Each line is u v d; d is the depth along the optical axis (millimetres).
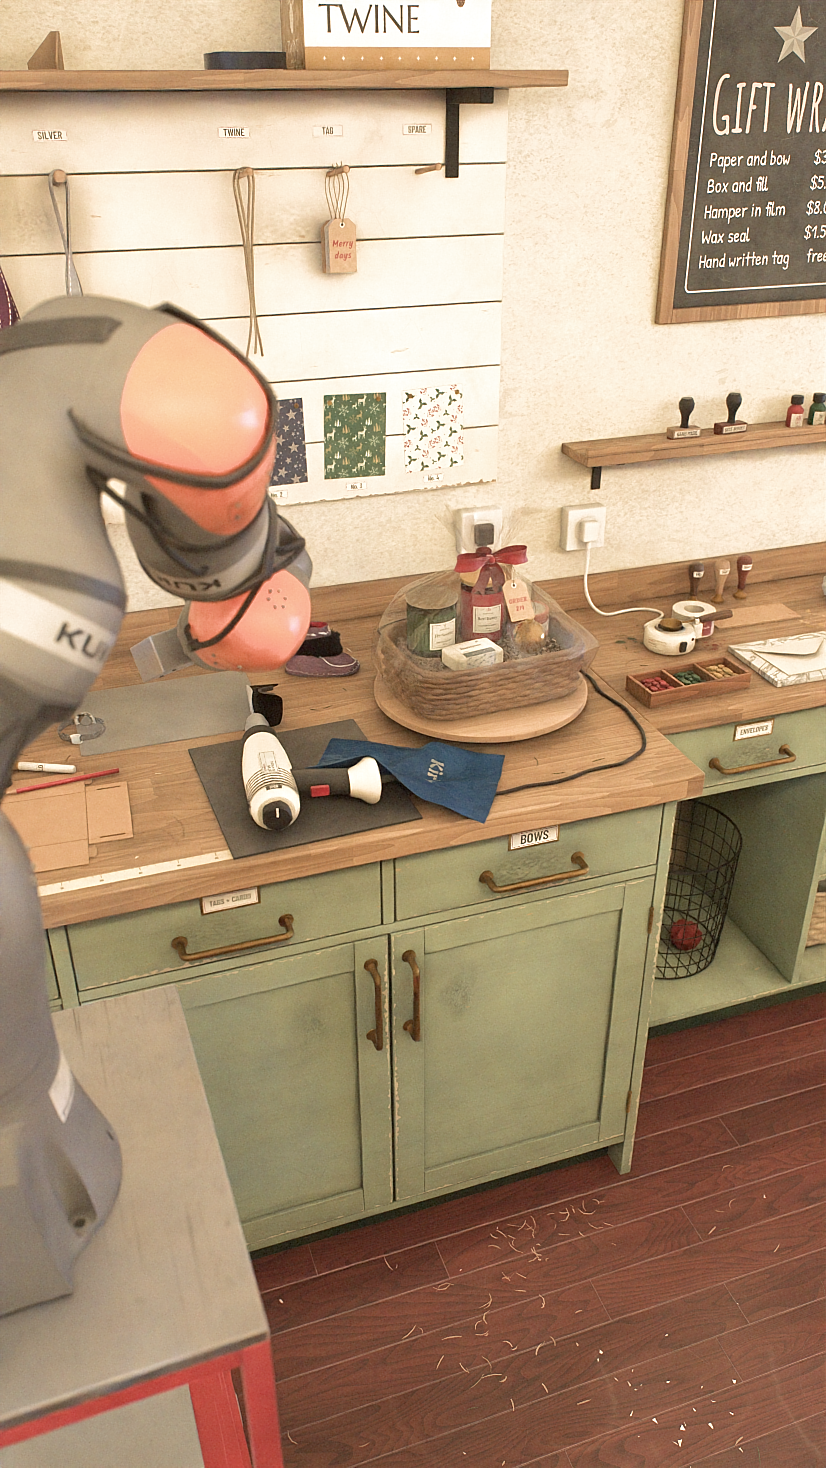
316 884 1593
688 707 1979
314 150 1800
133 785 1673
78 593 850
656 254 2086
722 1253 1994
